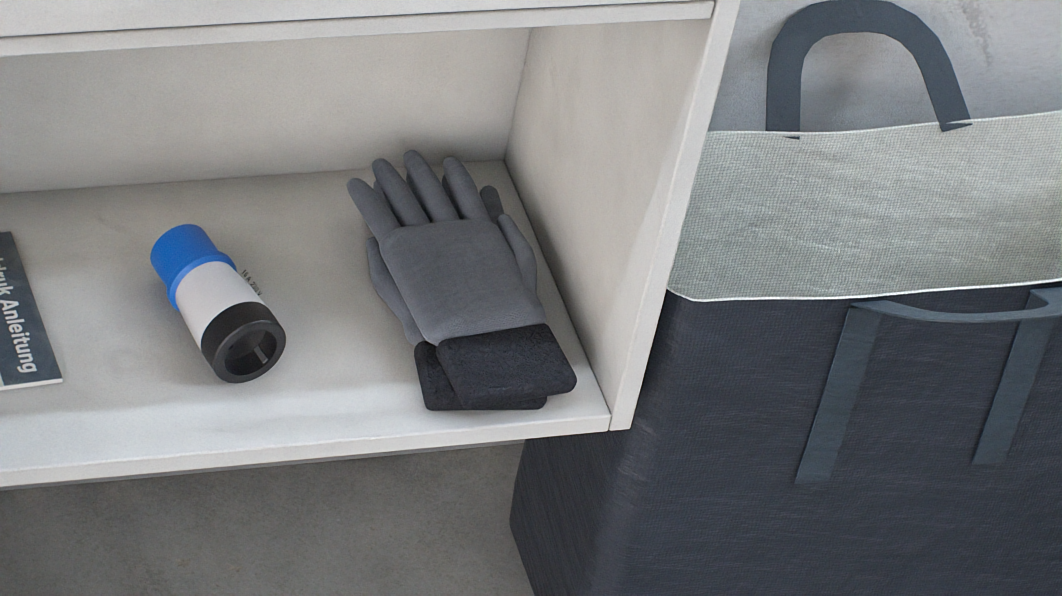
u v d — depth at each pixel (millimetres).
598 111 2123
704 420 2193
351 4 1824
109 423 2054
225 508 2450
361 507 2475
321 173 2276
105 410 2063
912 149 2330
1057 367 2263
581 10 1883
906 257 2413
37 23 1766
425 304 2134
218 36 1815
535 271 2185
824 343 2170
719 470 2234
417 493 2497
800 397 2201
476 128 2292
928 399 2246
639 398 2179
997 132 2340
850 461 2264
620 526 2253
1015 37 2399
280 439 2070
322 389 2112
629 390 2127
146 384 2087
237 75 2192
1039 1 2380
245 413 2083
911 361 2211
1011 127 2339
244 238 2210
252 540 2429
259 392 2099
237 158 2245
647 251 2054
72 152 2196
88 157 2204
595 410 2141
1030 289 2194
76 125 2180
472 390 2085
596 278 2151
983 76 2418
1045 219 2422
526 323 2141
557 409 2135
